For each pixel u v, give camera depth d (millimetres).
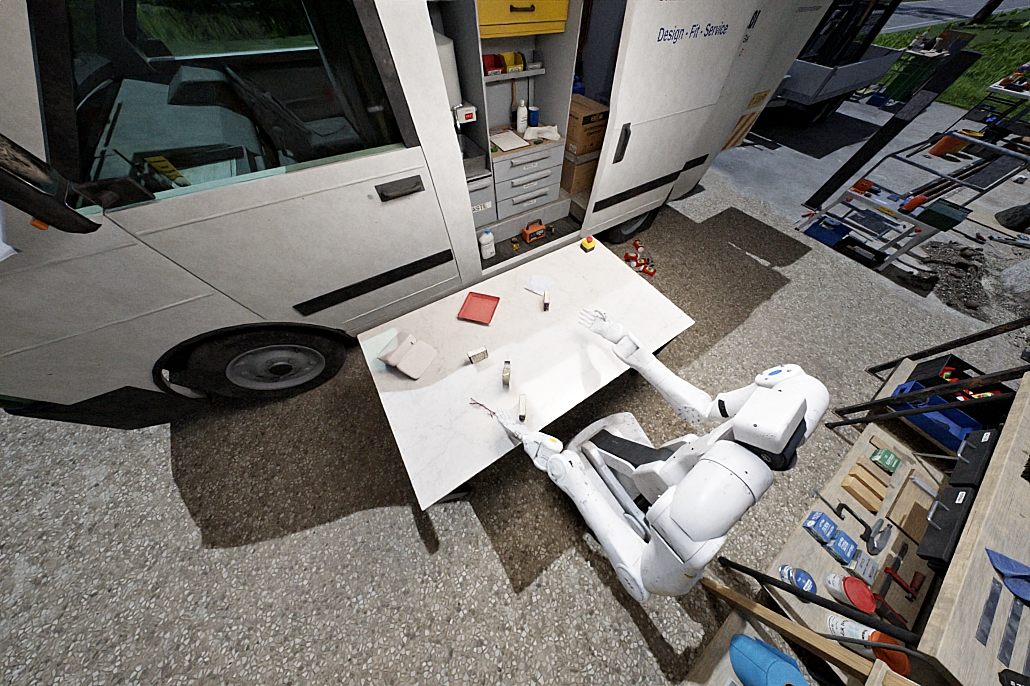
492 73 1483
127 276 851
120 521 1344
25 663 1083
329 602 1217
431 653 1146
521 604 1241
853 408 1721
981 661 610
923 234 2312
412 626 1187
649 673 1141
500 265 1908
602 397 1816
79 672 1077
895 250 2880
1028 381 1049
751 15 1452
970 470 922
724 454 464
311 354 1565
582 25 2505
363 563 1296
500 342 1183
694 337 2127
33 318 808
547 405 1035
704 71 1532
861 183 2514
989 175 2281
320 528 1363
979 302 2483
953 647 621
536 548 1356
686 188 2599
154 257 852
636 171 1814
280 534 1343
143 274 867
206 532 1335
